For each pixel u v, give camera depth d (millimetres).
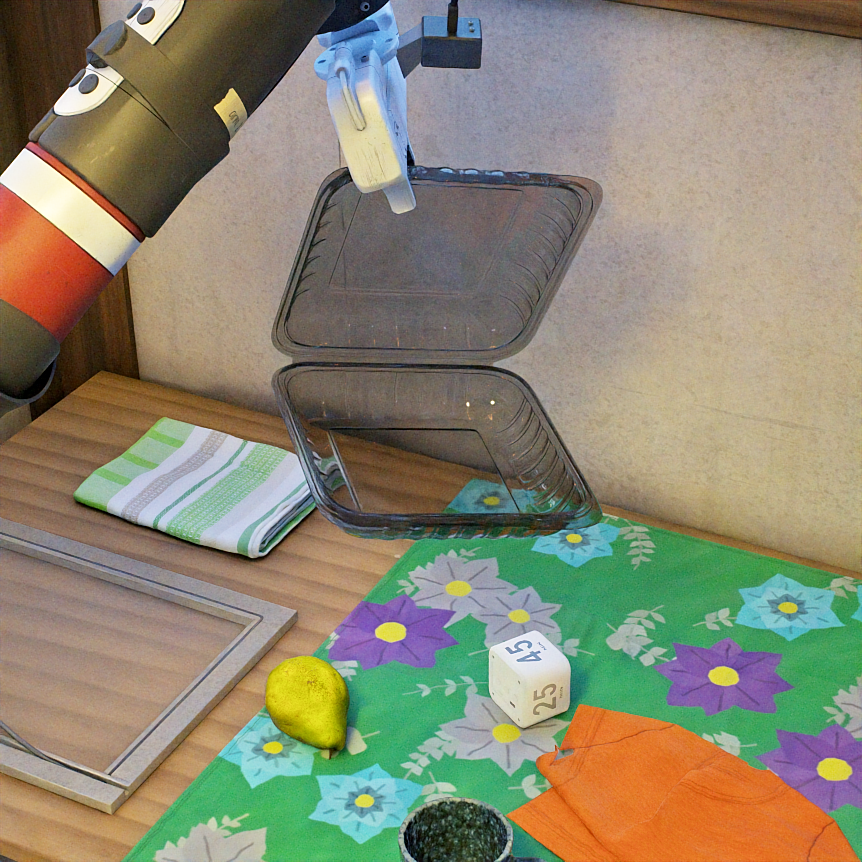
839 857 1486
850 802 1544
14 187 1085
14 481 1979
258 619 1750
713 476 1864
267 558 1854
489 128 1794
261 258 2005
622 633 1741
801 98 1630
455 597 1792
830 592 1790
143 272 2096
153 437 2018
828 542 1837
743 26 1624
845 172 1644
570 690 1673
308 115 1887
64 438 2052
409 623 1758
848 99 1611
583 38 1702
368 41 1333
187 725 1624
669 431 1863
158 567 1823
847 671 1688
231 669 1688
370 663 1709
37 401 2191
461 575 1822
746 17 1601
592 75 1715
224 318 2071
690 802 1522
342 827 1529
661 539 1870
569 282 1835
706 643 1726
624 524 1893
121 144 1079
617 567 1829
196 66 1086
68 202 1078
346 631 1750
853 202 1654
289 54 1123
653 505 1916
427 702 1661
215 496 1921
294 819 1538
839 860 1482
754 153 1676
